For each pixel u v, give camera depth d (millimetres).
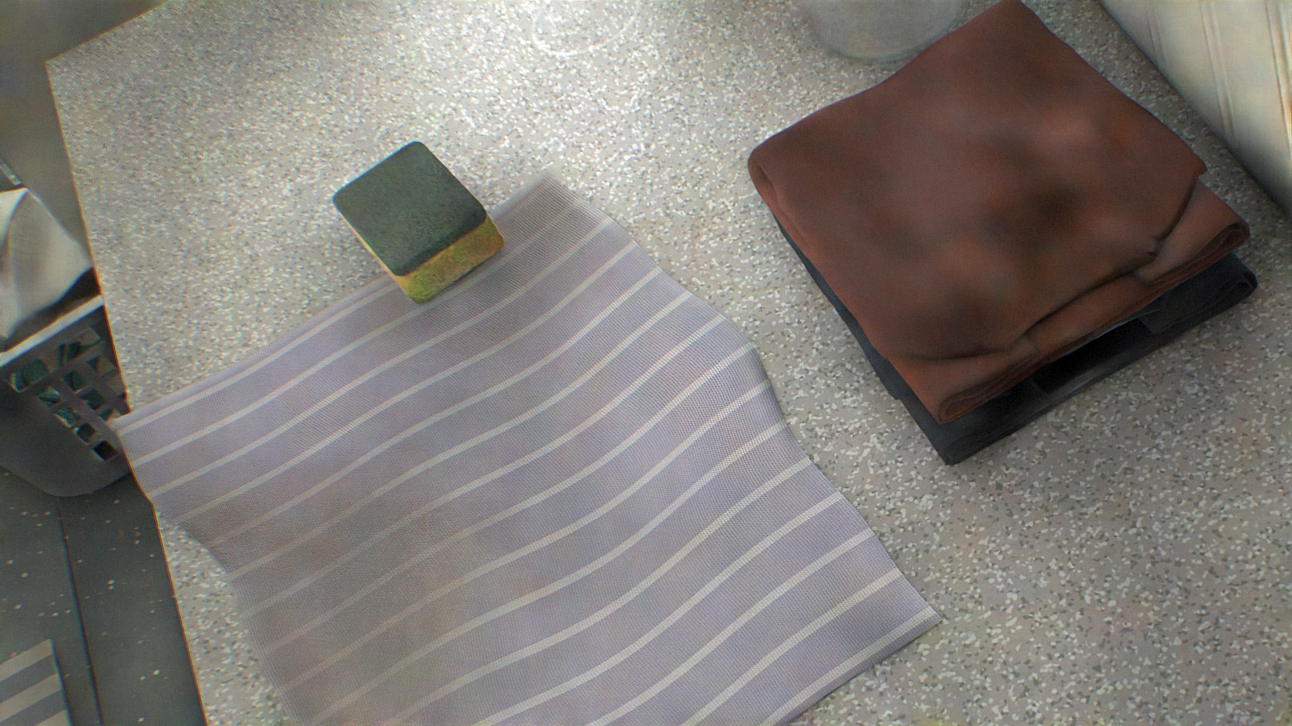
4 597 2452
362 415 1156
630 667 1005
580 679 1008
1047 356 1016
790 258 1148
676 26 1297
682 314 1141
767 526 1036
